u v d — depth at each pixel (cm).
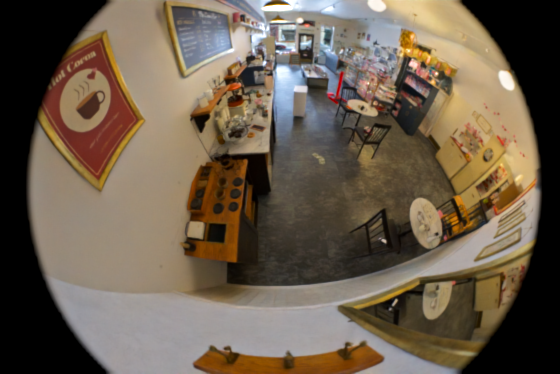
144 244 51.1
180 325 26.2
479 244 35.1
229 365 12.7
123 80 26.0
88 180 20.0
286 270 161.6
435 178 234.2
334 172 238.7
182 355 11.7
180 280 73.9
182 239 88.0
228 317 45.9
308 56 702.9
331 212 201.5
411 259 152.7
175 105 75.7
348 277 152.6
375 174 237.1
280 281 154.2
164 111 65.9
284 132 294.4
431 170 247.3
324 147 270.5
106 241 26.9
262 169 163.5
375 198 211.5
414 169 246.5
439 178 234.5
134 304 23.5
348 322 36.5
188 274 85.4
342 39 561.8
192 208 97.0
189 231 91.9
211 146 141.5
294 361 16.2
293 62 607.4
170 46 46.9
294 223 194.2
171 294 56.8
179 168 90.3
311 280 154.0
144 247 50.5
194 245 88.7
